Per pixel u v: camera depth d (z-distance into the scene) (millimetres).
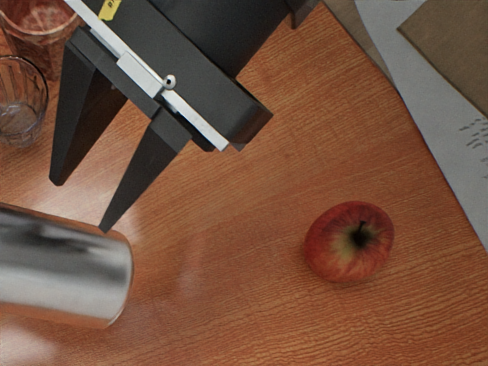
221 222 644
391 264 637
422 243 637
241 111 289
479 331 630
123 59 297
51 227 401
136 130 653
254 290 638
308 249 601
